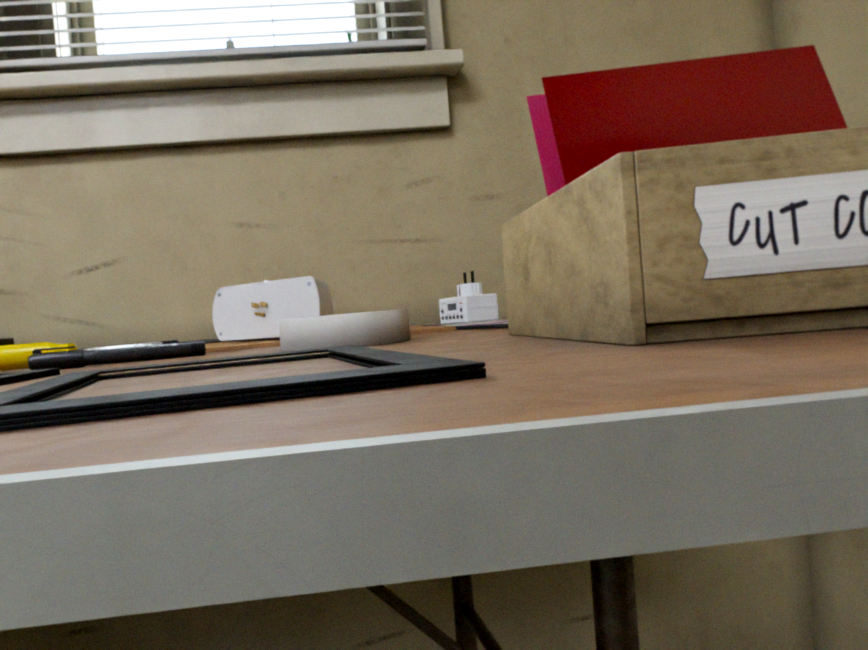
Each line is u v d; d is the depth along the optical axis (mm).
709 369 124
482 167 863
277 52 790
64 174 821
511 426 81
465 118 860
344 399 126
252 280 843
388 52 817
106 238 827
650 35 878
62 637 834
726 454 80
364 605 864
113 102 809
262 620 854
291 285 537
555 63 868
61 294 824
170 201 832
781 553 909
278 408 121
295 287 535
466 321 724
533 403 100
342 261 851
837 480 82
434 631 488
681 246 192
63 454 91
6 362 477
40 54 799
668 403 90
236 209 839
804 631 914
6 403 147
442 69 824
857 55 771
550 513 79
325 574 77
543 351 205
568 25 868
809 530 82
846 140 186
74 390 212
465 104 860
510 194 867
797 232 188
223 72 790
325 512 77
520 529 79
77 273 825
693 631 901
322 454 76
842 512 82
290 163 843
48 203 821
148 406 127
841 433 82
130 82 783
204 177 835
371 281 855
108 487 75
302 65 797
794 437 81
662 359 149
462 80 859
